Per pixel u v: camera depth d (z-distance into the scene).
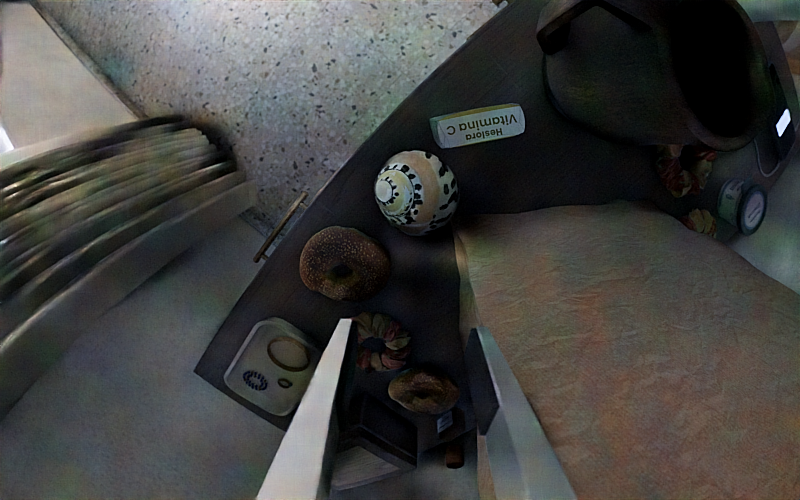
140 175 0.668
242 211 1.059
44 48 0.547
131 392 0.475
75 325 0.379
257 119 1.034
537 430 0.061
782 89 0.163
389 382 0.448
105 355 0.468
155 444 0.449
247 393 0.466
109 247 0.505
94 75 0.803
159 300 0.668
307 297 0.379
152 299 0.651
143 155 0.718
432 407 0.434
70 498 0.235
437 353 0.414
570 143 0.272
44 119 0.520
